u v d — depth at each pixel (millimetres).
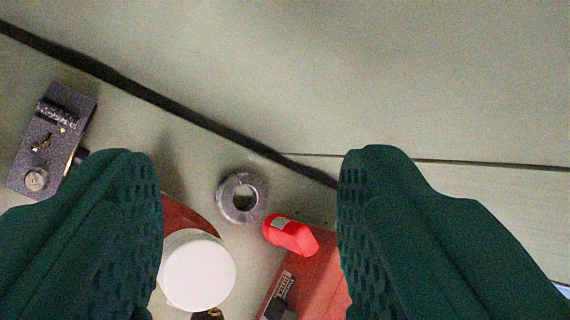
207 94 289
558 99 109
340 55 149
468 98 140
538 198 223
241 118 331
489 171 205
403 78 148
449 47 112
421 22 106
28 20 237
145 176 62
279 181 418
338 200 77
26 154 239
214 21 157
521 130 145
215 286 167
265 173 407
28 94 267
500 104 133
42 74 272
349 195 64
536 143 149
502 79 116
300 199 436
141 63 263
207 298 165
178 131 349
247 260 403
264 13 136
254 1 130
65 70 283
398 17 108
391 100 174
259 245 410
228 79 234
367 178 55
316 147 337
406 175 52
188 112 392
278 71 192
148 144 334
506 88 120
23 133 268
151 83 317
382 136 234
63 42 272
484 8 87
